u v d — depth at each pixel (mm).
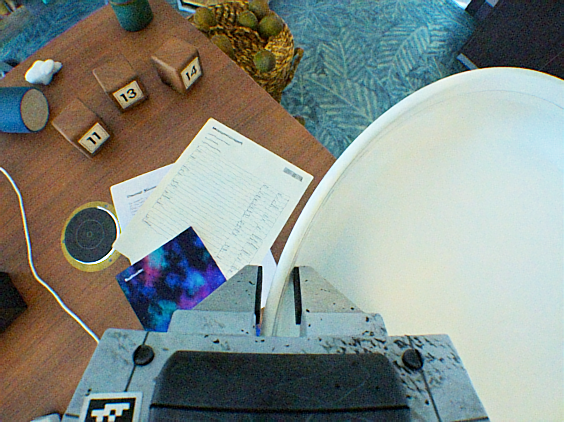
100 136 484
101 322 437
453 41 1829
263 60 942
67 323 431
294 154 534
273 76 1012
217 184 507
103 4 1694
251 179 515
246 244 486
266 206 505
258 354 74
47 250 456
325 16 1782
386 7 1854
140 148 515
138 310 446
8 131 469
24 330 420
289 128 547
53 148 502
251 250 484
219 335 90
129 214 482
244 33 1055
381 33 1784
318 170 530
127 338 85
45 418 370
